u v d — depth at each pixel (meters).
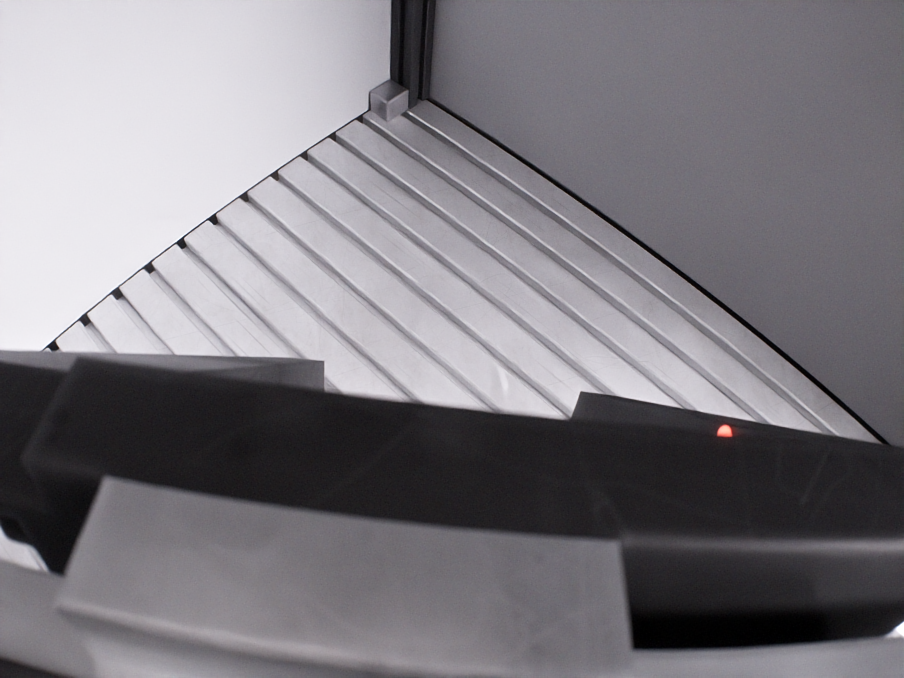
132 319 0.514
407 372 0.509
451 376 0.523
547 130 0.581
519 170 0.622
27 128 0.355
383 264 0.571
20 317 0.450
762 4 0.355
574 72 0.512
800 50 0.358
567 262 0.574
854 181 0.390
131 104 0.416
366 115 0.646
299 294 0.543
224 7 0.422
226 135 0.518
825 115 0.376
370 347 0.517
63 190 0.414
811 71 0.362
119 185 0.458
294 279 0.543
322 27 0.516
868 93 0.341
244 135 0.535
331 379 0.501
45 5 0.307
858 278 0.437
